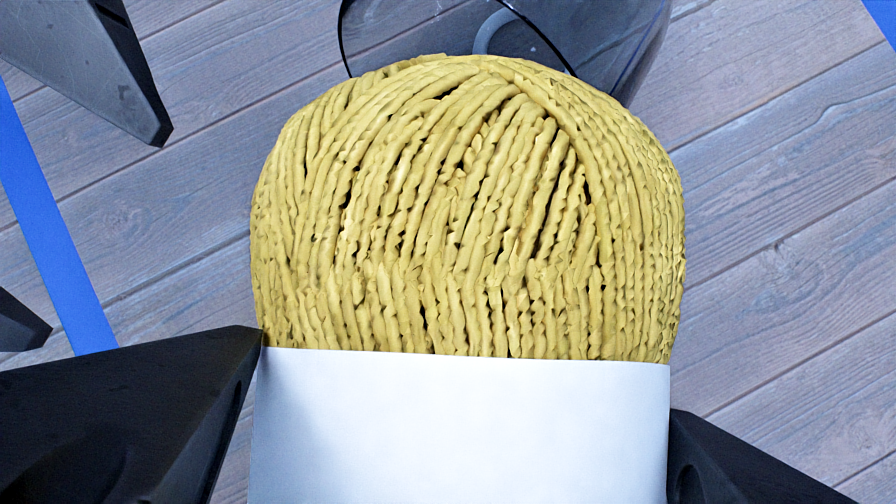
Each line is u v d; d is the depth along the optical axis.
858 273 0.343
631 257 0.101
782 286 0.342
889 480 0.328
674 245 0.110
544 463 0.095
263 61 0.363
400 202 0.096
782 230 0.347
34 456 0.066
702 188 0.350
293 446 0.102
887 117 0.355
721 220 0.348
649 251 0.104
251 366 0.109
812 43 0.362
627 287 0.102
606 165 0.101
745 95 0.358
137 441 0.072
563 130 0.101
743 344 0.338
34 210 0.351
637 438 0.103
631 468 0.102
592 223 0.099
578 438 0.097
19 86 0.361
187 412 0.081
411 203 0.096
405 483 0.094
